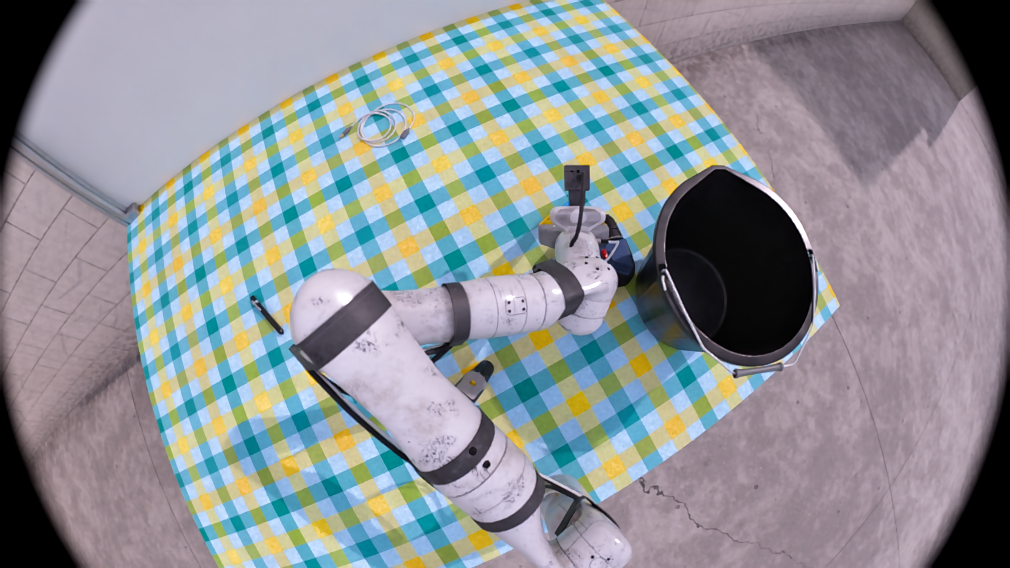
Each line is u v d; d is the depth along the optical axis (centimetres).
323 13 76.8
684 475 142.6
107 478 130.5
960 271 168.1
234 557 62.9
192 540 127.7
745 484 140.1
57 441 130.7
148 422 143.4
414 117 91.6
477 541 67.1
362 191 86.6
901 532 119.4
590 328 49.6
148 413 144.7
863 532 125.2
